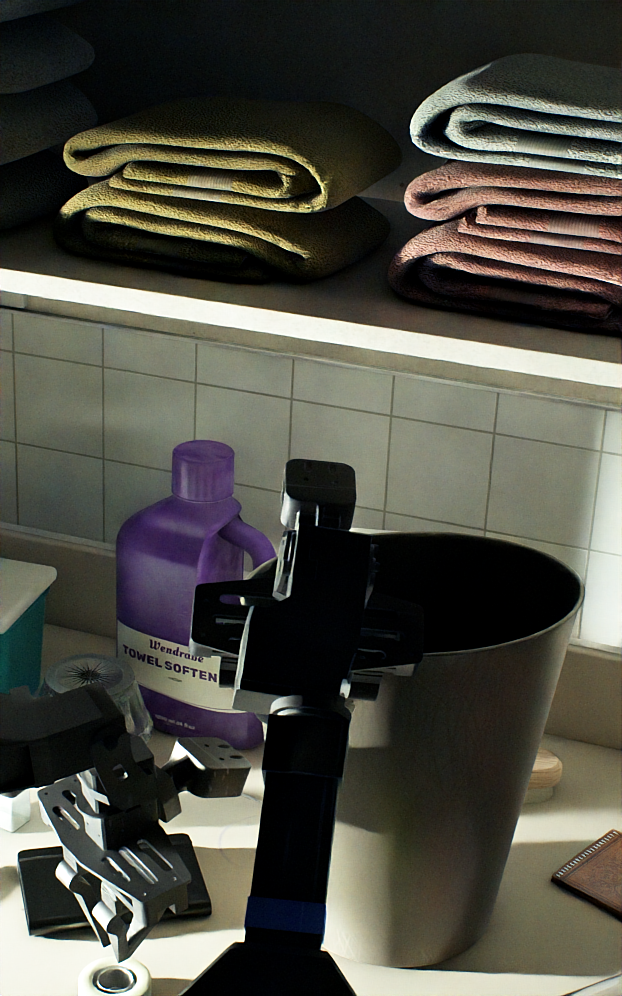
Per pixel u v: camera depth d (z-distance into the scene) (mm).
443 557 1453
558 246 1288
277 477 1741
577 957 1423
